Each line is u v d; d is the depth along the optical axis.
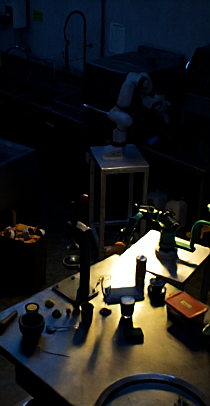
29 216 6.032
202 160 5.138
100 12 6.290
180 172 6.079
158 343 3.041
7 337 3.052
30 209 6.162
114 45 6.288
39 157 7.331
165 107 5.355
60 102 6.167
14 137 7.883
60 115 6.080
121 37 6.183
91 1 6.333
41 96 6.812
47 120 6.275
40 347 2.993
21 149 5.707
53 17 6.834
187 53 5.654
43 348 2.987
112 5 6.140
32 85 7.084
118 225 5.918
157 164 5.865
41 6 6.922
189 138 5.634
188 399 2.712
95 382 2.792
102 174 4.934
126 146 5.346
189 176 6.107
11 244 4.713
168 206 5.553
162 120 5.502
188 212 5.923
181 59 5.660
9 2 6.975
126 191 5.729
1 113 6.835
